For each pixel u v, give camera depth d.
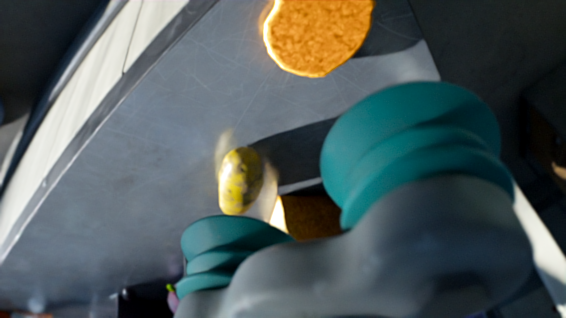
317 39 0.215
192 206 0.357
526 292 3.069
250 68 0.233
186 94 0.238
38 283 0.440
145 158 0.281
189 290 0.063
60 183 0.279
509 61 1.699
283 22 0.200
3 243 0.405
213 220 0.068
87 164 0.269
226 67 0.228
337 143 0.051
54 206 0.303
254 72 0.237
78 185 0.287
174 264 0.471
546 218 3.246
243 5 0.194
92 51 0.512
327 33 0.213
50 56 1.101
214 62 0.222
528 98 1.906
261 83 0.246
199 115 0.257
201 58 0.217
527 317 2.938
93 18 0.948
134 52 0.270
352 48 0.226
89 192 0.299
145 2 0.362
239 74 0.235
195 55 0.214
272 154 0.317
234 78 0.237
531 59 1.724
